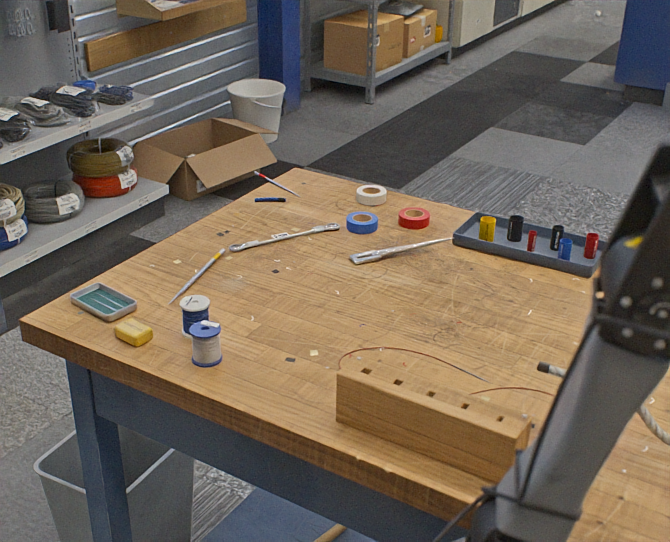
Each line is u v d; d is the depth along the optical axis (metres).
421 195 4.079
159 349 1.348
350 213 1.717
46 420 2.665
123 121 4.210
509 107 5.145
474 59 5.995
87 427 1.517
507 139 4.700
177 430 1.394
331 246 1.640
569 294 1.492
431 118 4.979
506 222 1.693
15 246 3.316
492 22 6.215
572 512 0.727
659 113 5.062
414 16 5.540
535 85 5.505
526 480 0.711
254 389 1.262
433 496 1.094
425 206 1.791
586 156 4.496
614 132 4.795
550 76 5.667
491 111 5.084
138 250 3.606
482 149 4.575
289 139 4.691
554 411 0.675
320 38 5.386
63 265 3.472
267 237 1.671
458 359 1.327
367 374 1.176
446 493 1.083
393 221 1.731
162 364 1.314
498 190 4.130
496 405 1.103
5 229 3.256
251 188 4.142
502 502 0.762
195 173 3.914
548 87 5.471
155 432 1.427
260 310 1.446
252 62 4.901
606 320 0.632
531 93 5.368
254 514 2.040
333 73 5.231
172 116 4.483
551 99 5.272
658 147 0.643
